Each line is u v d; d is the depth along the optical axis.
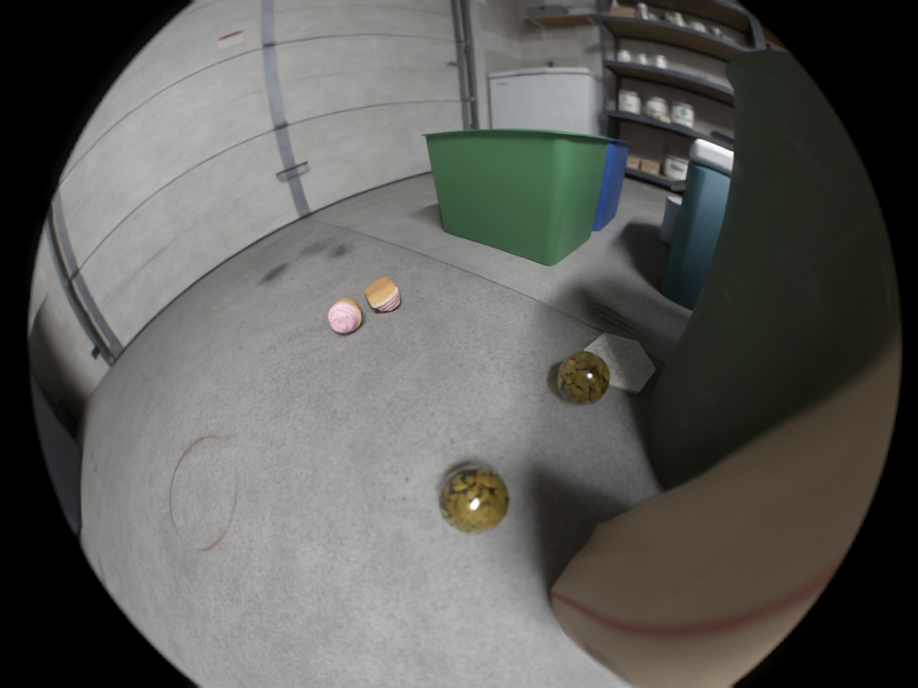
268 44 0.418
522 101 1.477
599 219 0.690
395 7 0.647
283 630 0.119
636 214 0.879
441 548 0.217
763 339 0.100
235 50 0.320
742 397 0.122
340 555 0.207
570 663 0.104
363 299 0.536
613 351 0.374
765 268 0.091
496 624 0.153
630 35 0.771
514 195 0.509
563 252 0.573
